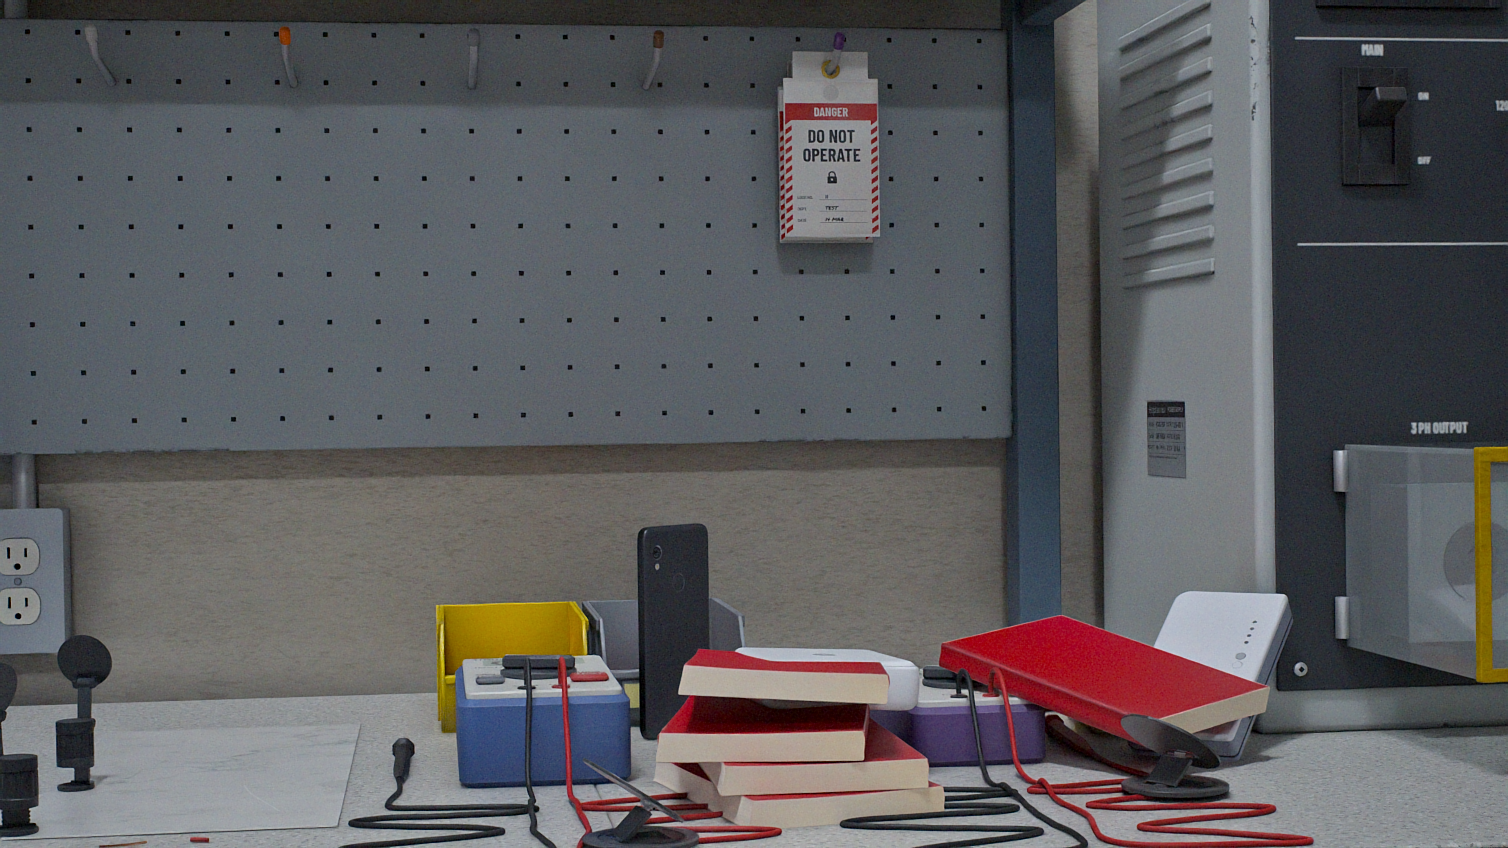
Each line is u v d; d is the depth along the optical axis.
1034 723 1.401
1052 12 1.762
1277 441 1.505
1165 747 1.298
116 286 1.732
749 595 1.868
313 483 1.816
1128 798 1.265
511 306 1.776
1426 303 1.519
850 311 1.816
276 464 1.812
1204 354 1.605
